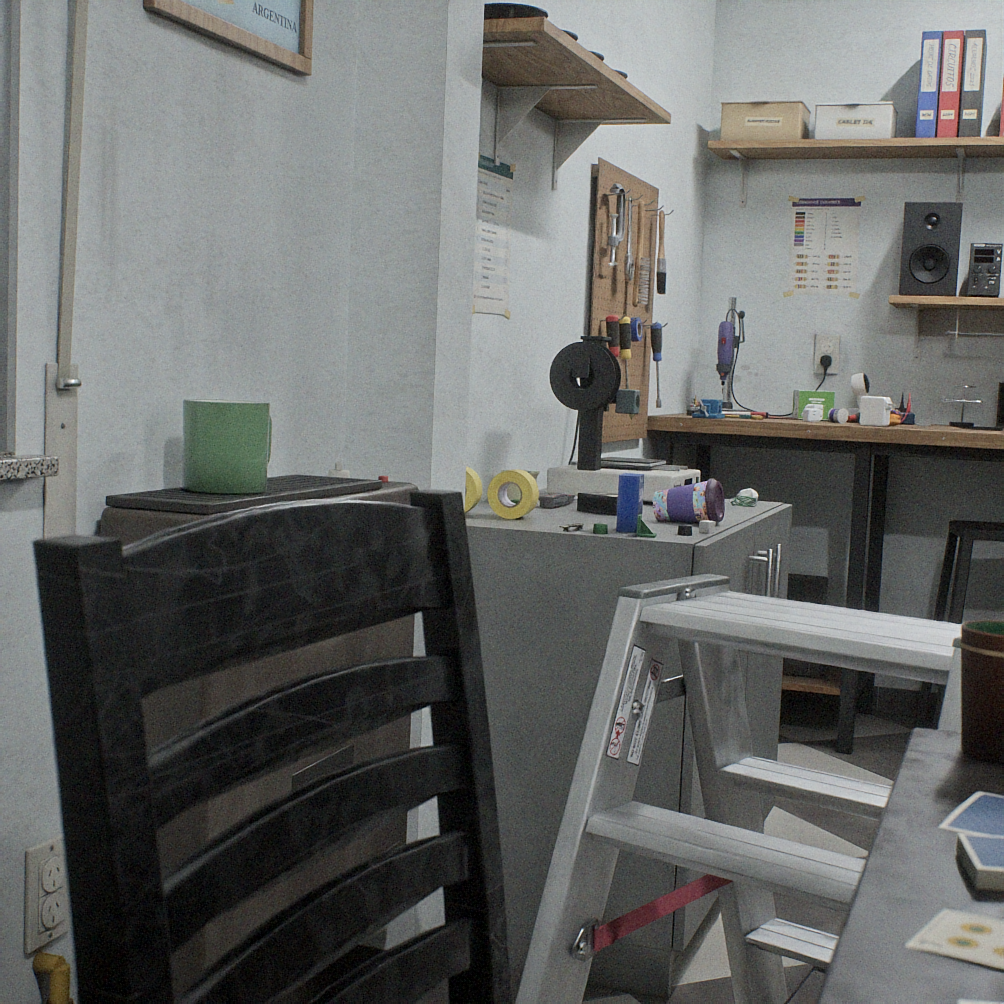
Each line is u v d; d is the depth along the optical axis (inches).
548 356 128.42
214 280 75.69
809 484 181.23
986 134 171.42
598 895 64.22
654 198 155.97
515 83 110.38
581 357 116.31
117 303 67.86
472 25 90.83
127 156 67.80
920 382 175.90
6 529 61.57
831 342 178.72
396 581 40.25
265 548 34.67
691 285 179.02
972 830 34.53
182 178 72.23
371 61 88.94
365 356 90.45
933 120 164.73
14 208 60.90
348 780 37.12
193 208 73.35
